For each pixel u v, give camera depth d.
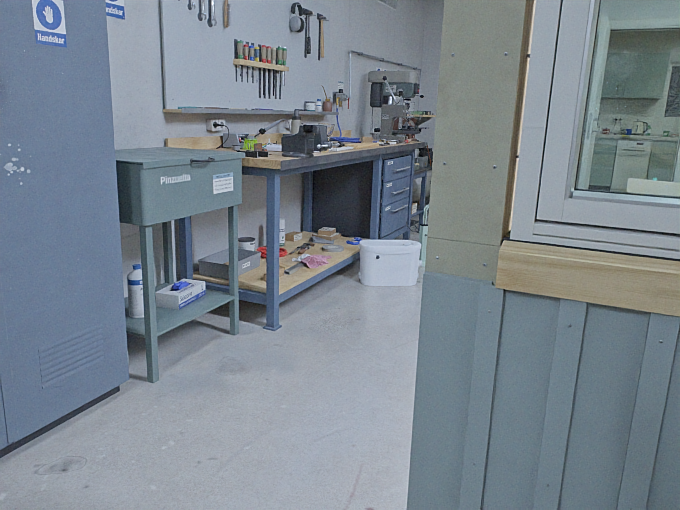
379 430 2.056
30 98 1.707
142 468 1.800
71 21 1.800
